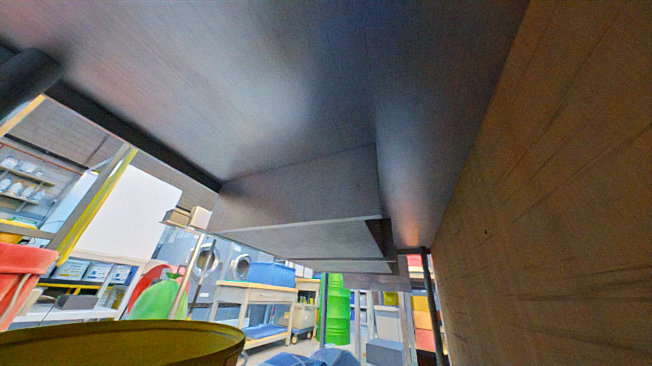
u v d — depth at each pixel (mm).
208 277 3475
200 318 3246
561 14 160
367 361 1220
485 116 301
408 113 313
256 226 421
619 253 138
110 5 220
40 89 271
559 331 202
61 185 2861
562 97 168
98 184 1252
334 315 2709
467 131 335
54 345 218
